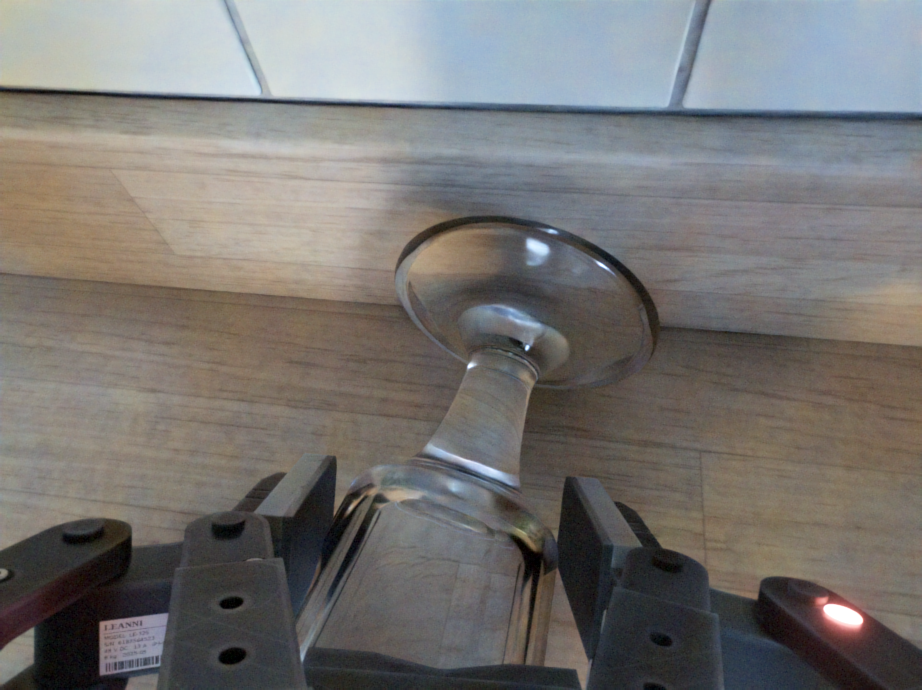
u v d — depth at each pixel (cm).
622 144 15.2
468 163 15.8
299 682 5.3
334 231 19.1
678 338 20.8
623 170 15.2
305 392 21.0
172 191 18.6
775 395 19.5
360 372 21.2
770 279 18.0
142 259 22.2
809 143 14.7
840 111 14.9
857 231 15.9
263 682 5.3
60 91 18.7
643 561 9.4
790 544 17.2
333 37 15.0
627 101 15.3
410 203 17.4
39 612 7.3
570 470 18.8
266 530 9.2
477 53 14.8
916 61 13.5
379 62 15.4
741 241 16.8
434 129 16.1
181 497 19.4
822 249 16.6
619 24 13.7
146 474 19.9
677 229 16.8
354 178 16.9
